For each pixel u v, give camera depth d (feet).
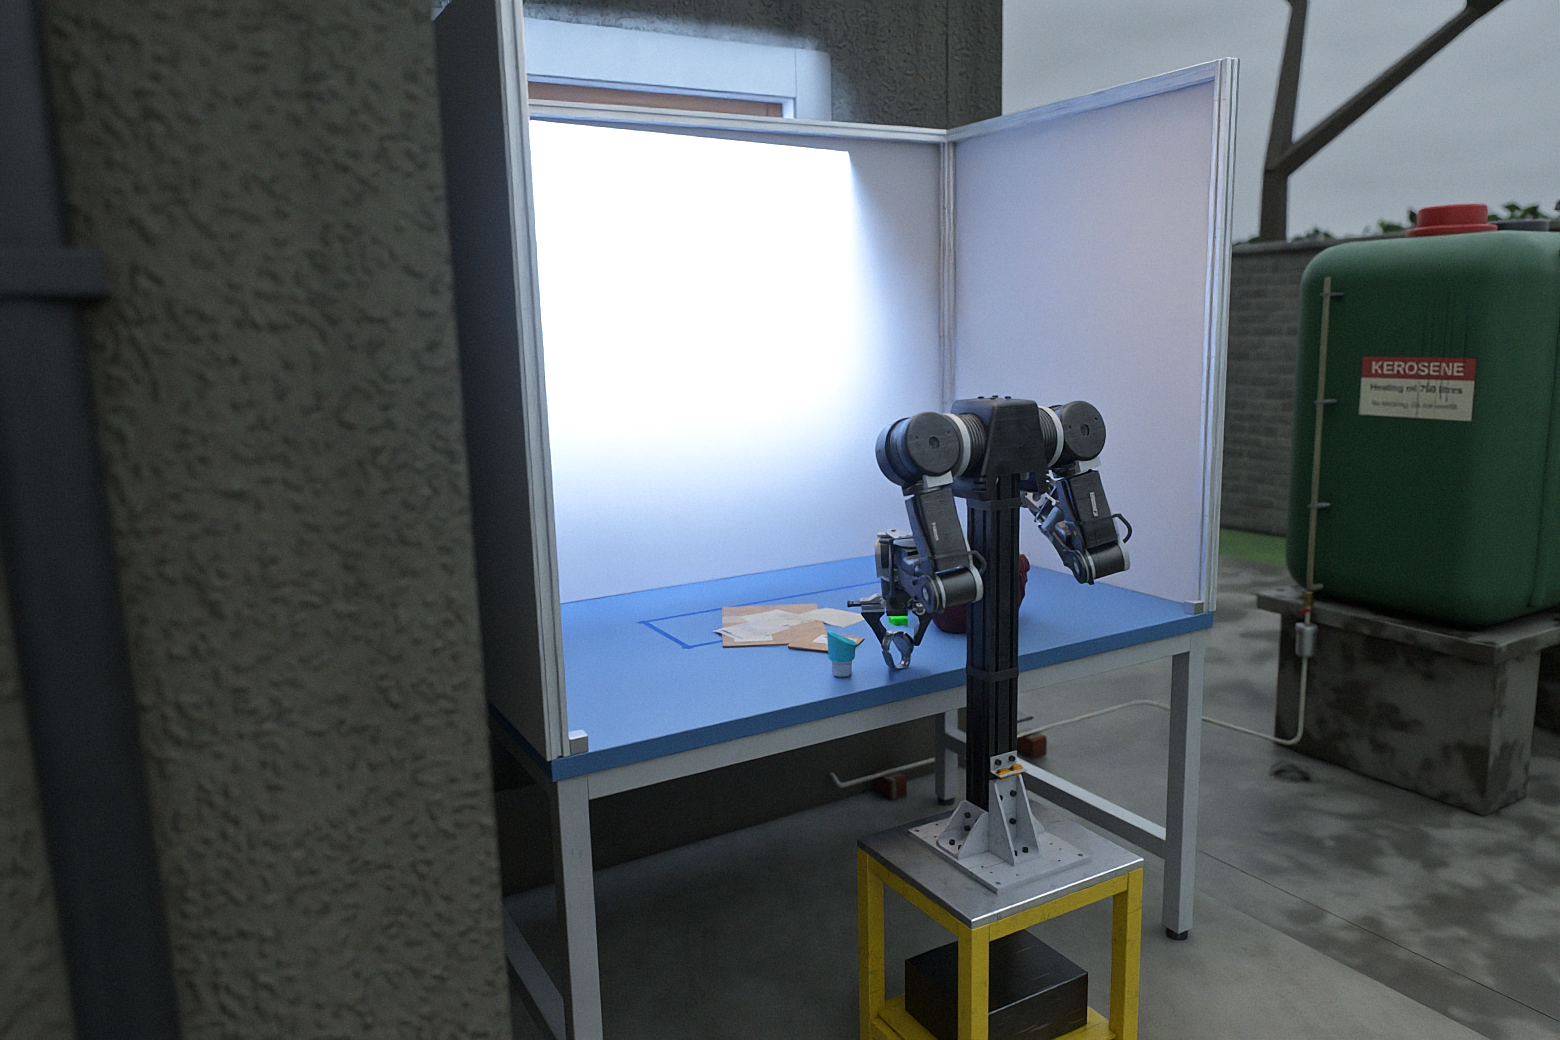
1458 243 9.280
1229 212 7.043
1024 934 6.588
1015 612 5.902
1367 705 10.518
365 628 3.030
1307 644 10.494
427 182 2.949
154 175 2.631
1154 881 8.757
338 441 2.926
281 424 2.850
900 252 9.307
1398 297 9.626
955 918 5.554
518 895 8.823
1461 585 9.454
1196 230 7.301
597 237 7.980
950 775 10.180
